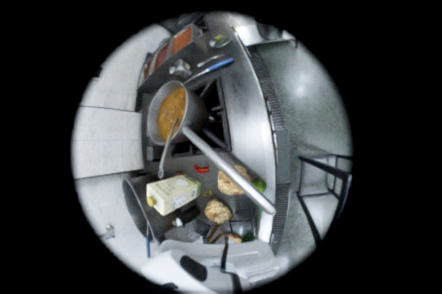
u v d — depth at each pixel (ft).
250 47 3.163
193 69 1.430
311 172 2.564
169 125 1.228
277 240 3.074
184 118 0.869
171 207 0.991
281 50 2.475
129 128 1.729
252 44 2.763
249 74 1.035
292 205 2.887
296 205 2.804
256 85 1.016
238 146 1.179
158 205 0.926
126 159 1.642
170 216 1.407
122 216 1.590
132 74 1.970
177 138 1.016
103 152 1.217
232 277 0.187
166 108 1.256
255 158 1.095
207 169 1.338
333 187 1.802
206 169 1.364
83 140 0.852
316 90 2.153
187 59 1.299
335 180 1.750
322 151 2.320
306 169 2.669
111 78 1.429
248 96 1.078
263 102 1.005
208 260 0.320
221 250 0.441
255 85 1.022
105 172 1.215
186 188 1.195
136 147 1.867
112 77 1.446
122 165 1.551
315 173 2.477
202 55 1.257
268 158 1.026
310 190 2.554
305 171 2.688
